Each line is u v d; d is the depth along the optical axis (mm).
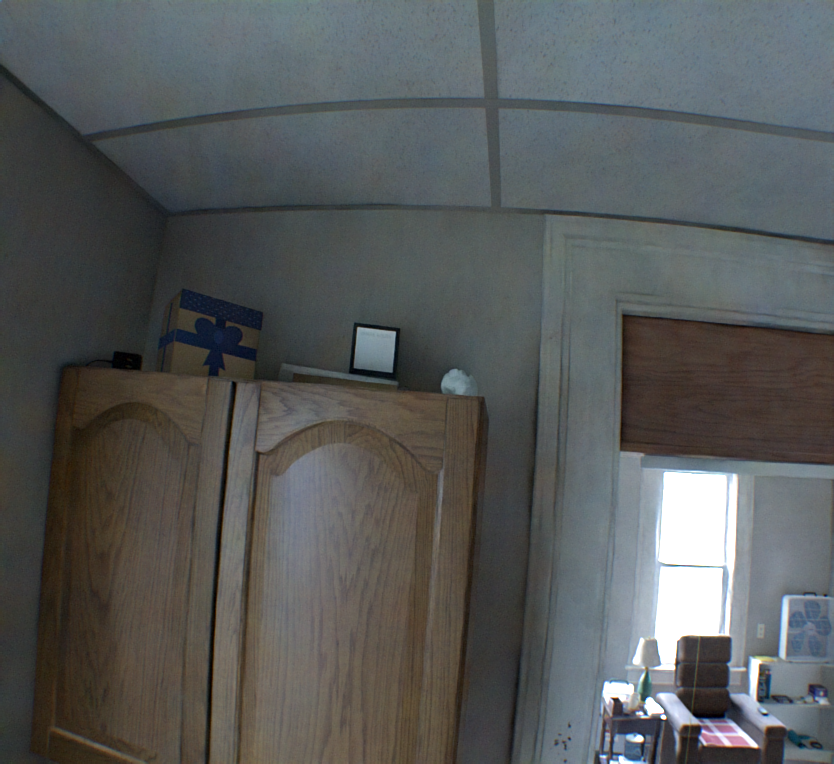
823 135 804
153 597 961
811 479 4550
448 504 901
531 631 1114
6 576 935
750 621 4458
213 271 1401
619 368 1182
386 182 1226
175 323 1091
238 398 990
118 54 823
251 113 992
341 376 1072
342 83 903
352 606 901
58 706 966
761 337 1169
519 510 1185
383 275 1319
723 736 3386
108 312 1242
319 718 878
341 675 885
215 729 901
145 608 960
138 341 1372
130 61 842
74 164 1070
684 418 1175
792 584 4435
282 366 1040
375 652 882
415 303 1295
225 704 906
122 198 1253
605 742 4144
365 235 1343
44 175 987
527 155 1060
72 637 977
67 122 1008
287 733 882
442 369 1261
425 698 857
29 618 992
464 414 919
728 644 3936
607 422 1164
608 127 931
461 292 1281
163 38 791
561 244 1232
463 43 784
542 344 1208
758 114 802
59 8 715
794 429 1124
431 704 853
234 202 1374
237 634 923
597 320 1204
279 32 785
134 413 1029
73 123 1017
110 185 1201
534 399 1217
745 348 1173
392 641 881
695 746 3282
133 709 933
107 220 1206
